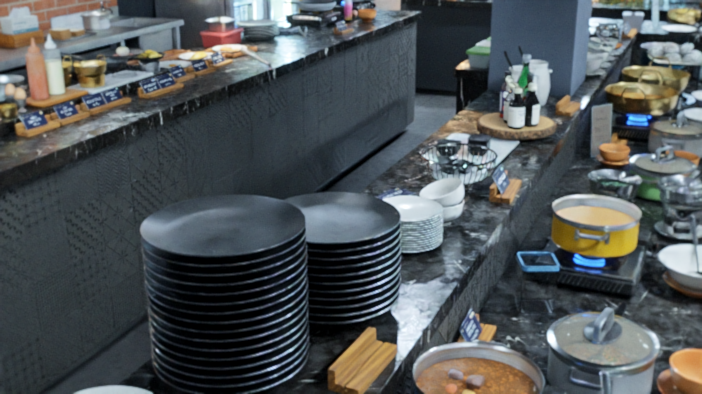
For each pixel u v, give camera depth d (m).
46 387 3.256
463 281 1.897
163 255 1.351
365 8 6.399
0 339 2.919
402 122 6.505
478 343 1.642
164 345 1.396
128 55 3.827
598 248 2.242
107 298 3.435
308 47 4.997
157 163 3.629
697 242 2.362
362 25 5.815
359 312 1.598
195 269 1.375
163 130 3.637
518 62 3.572
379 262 1.655
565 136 3.021
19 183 2.903
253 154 4.399
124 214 3.465
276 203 1.509
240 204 1.524
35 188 2.977
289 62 4.571
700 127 3.406
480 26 7.526
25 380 3.060
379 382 1.477
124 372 3.366
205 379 1.420
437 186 2.217
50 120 3.336
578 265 2.299
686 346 2.013
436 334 1.819
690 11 5.351
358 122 5.677
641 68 4.206
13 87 3.399
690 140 3.348
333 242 1.538
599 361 1.731
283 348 1.436
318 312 1.645
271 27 5.248
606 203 2.424
